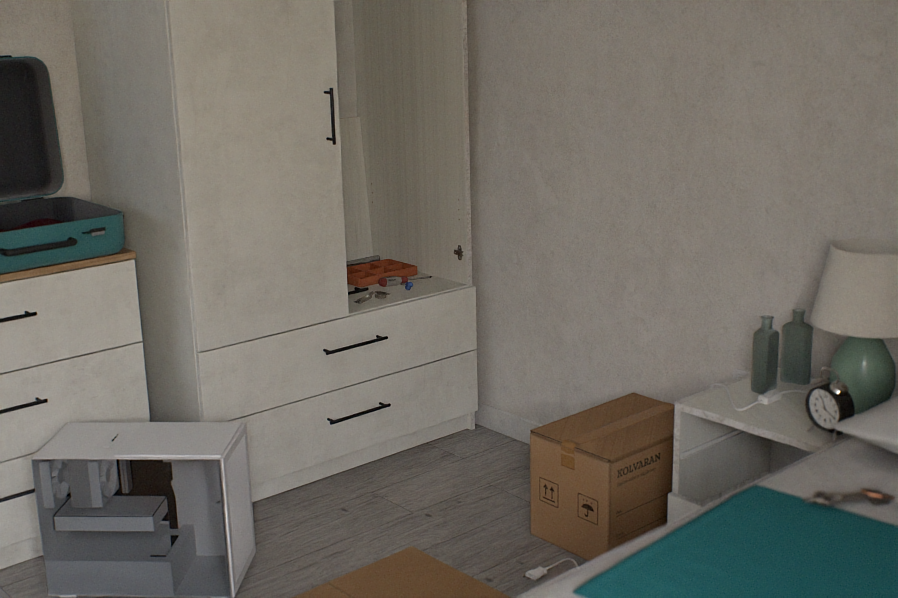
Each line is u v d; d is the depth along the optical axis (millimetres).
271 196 3187
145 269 3273
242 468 2926
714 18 2933
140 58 3056
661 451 3005
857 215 2737
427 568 2976
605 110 3264
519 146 3553
